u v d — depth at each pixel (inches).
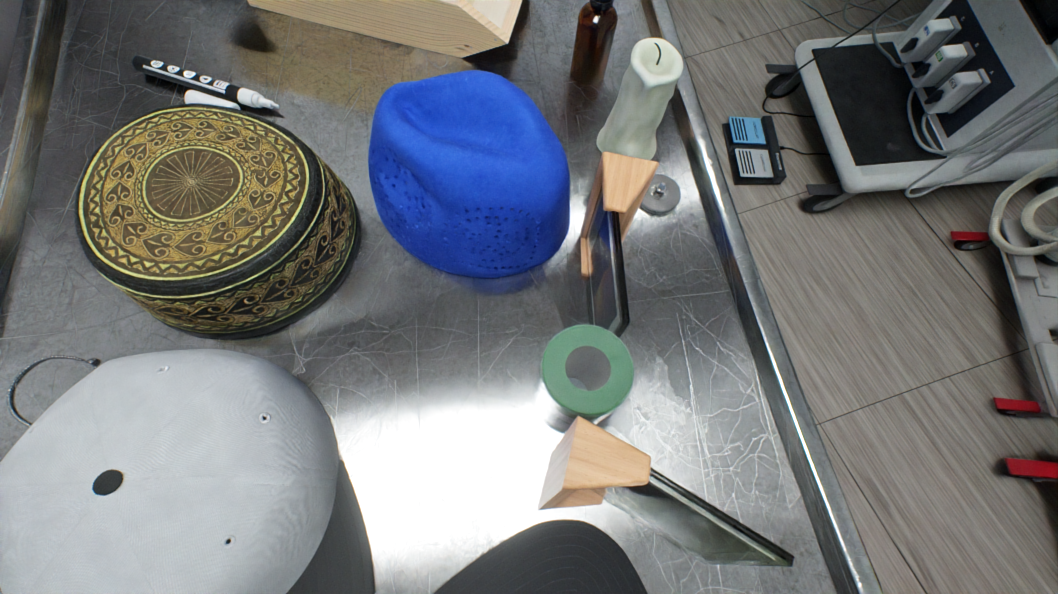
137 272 14.40
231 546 12.03
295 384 15.21
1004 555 48.01
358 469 15.64
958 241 58.37
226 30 21.98
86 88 20.54
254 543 12.38
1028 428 52.35
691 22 72.05
